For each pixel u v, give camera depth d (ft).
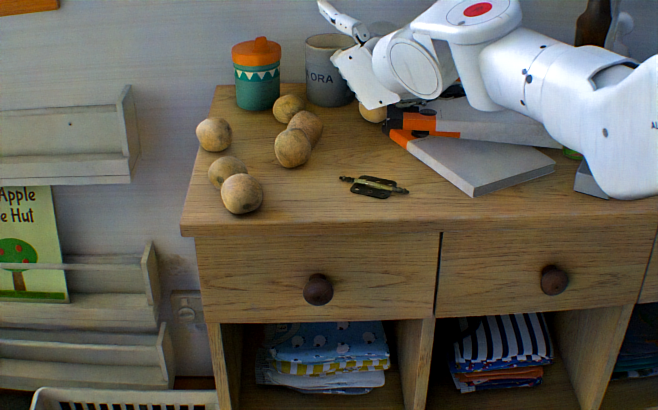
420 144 3.203
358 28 2.755
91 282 4.622
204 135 3.159
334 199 2.888
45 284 4.485
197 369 5.090
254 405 3.761
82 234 4.477
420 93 2.524
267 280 2.933
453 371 3.729
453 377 3.925
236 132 3.422
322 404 3.775
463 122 3.062
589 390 3.578
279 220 2.755
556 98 1.862
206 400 4.655
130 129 3.922
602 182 1.695
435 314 3.061
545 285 2.885
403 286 2.976
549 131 1.950
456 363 3.775
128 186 4.317
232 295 2.965
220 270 2.899
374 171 3.088
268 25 3.861
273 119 3.548
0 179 3.883
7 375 4.676
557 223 2.808
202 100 4.062
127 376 4.901
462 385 3.835
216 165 2.864
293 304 3.000
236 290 2.953
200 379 5.092
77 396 4.585
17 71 3.900
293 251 2.866
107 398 4.604
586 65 1.803
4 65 3.874
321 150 3.257
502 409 3.711
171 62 3.938
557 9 3.863
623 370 3.781
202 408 5.216
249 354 4.116
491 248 2.901
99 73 3.944
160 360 4.655
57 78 3.941
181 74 3.977
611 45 2.617
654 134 1.465
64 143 4.108
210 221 2.746
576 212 2.799
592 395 3.529
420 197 2.901
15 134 4.059
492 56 2.124
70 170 3.877
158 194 4.354
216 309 2.999
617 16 2.531
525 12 3.870
